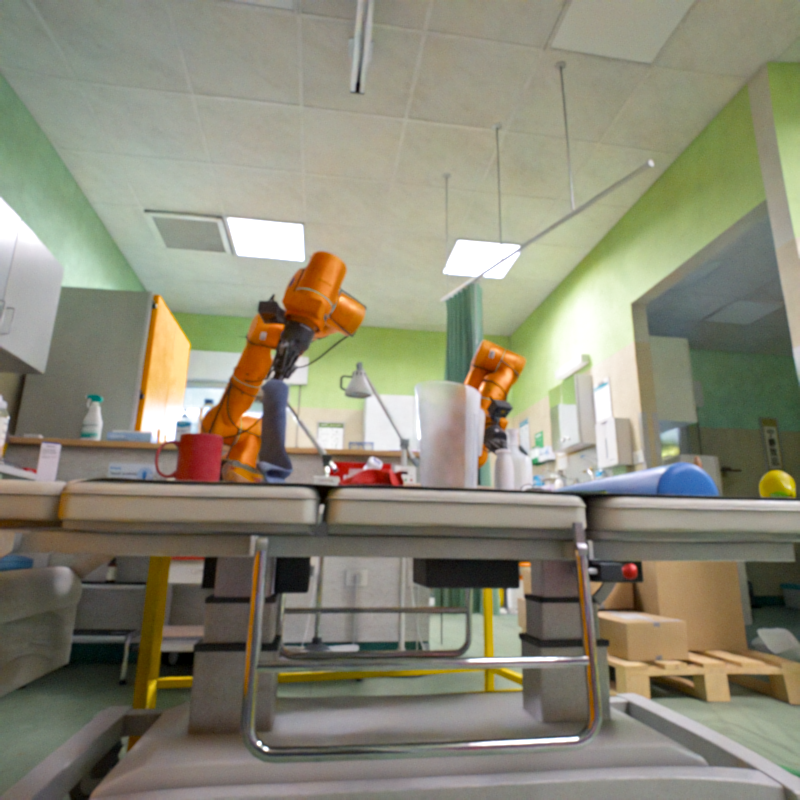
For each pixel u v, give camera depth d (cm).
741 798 106.7
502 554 110.7
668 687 246.9
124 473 297.5
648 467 372.1
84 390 328.8
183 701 216.7
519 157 358.2
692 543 117.1
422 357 634.9
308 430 300.2
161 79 300.8
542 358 557.6
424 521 104.1
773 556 119.1
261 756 84.3
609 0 251.7
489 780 102.3
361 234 448.7
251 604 91.4
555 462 513.5
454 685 250.0
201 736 112.8
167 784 98.0
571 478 456.8
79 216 396.8
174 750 104.8
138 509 97.5
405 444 306.4
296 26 268.7
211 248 471.6
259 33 272.7
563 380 506.5
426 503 105.0
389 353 630.2
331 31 271.3
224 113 325.2
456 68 291.8
